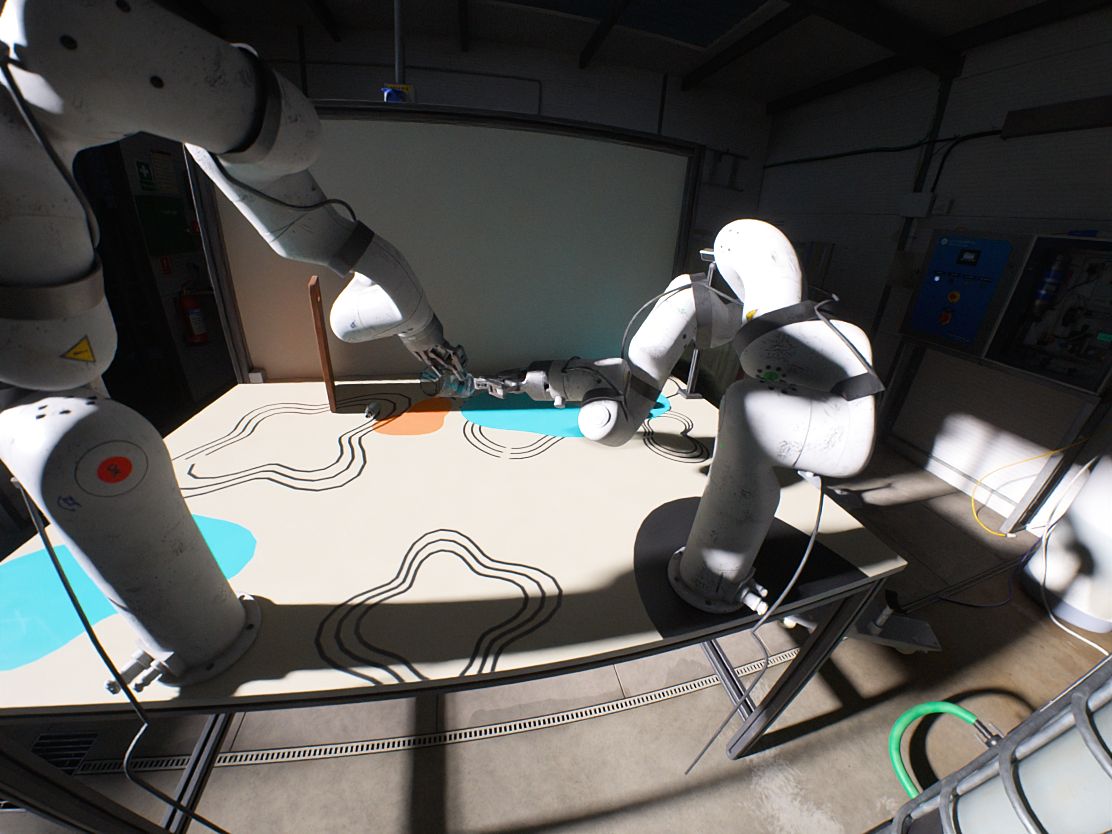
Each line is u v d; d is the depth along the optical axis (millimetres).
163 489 282
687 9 2353
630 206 1123
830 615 658
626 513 659
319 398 984
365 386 1081
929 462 2553
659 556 568
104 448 230
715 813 819
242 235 897
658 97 3502
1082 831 380
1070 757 429
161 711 322
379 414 926
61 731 768
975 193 2093
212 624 334
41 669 295
